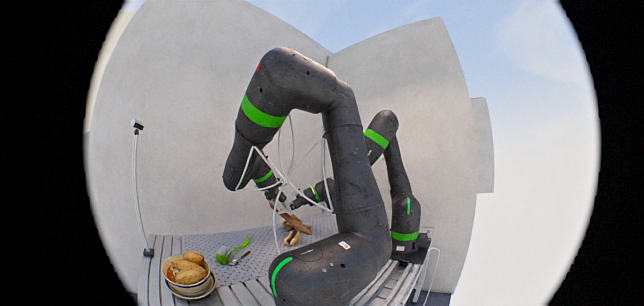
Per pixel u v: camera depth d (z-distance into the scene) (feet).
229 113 3.346
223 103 3.206
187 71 2.324
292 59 0.898
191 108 2.523
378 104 4.795
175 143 2.196
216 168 3.007
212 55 2.818
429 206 3.542
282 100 1.001
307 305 0.457
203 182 2.696
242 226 3.311
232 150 1.345
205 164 2.788
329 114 1.313
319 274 0.569
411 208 1.945
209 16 2.445
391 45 4.648
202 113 2.763
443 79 3.587
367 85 5.108
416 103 4.056
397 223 2.007
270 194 2.275
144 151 1.493
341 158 1.206
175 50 1.911
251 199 3.659
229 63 3.252
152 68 1.467
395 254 1.865
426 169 3.733
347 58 5.792
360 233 0.987
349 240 0.875
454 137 3.354
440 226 3.260
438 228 3.281
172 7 1.310
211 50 2.767
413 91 4.128
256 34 3.821
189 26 2.040
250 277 1.293
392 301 0.984
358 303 0.992
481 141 14.598
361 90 5.237
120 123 0.844
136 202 0.678
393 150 2.747
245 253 1.758
